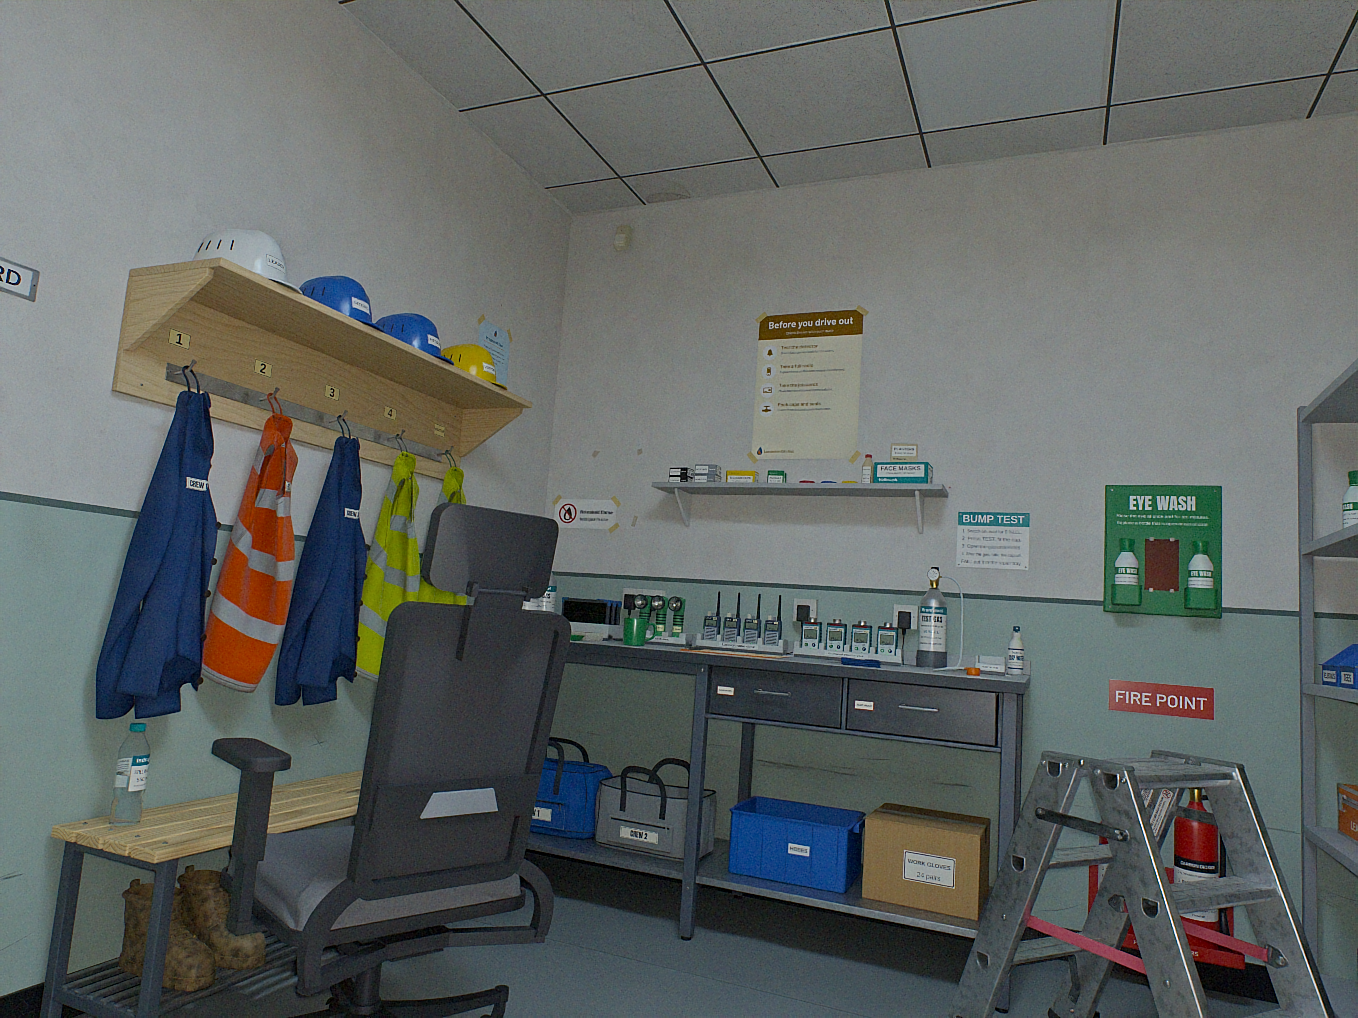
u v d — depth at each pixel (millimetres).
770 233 3643
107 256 2083
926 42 2690
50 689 1984
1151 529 2941
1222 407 2919
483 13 2704
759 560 3471
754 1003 2378
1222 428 2911
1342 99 2814
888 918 2593
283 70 2540
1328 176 2890
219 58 2347
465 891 1785
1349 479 2614
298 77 2590
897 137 3204
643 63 2892
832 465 3408
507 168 3572
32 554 1944
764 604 3439
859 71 2851
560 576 3812
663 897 3222
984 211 3312
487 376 3013
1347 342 2807
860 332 3435
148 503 2094
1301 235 2897
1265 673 2774
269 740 2543
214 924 2141
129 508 2145
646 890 3290
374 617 2775
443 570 1622
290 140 2568
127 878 2159
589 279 3960
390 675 1562
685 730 3496
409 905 1702
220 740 1796
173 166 2232
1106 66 2738
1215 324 2960
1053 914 2912
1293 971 1842
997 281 3259
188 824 2060
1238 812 1973
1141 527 2953
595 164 3566
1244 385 2903
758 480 3453
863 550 3317
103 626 2092
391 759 1603
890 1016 2359
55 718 1995
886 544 3287
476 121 3313
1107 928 2207
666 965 2594
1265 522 2828
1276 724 2745
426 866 1680
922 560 3229
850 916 3148
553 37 2793
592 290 3946
